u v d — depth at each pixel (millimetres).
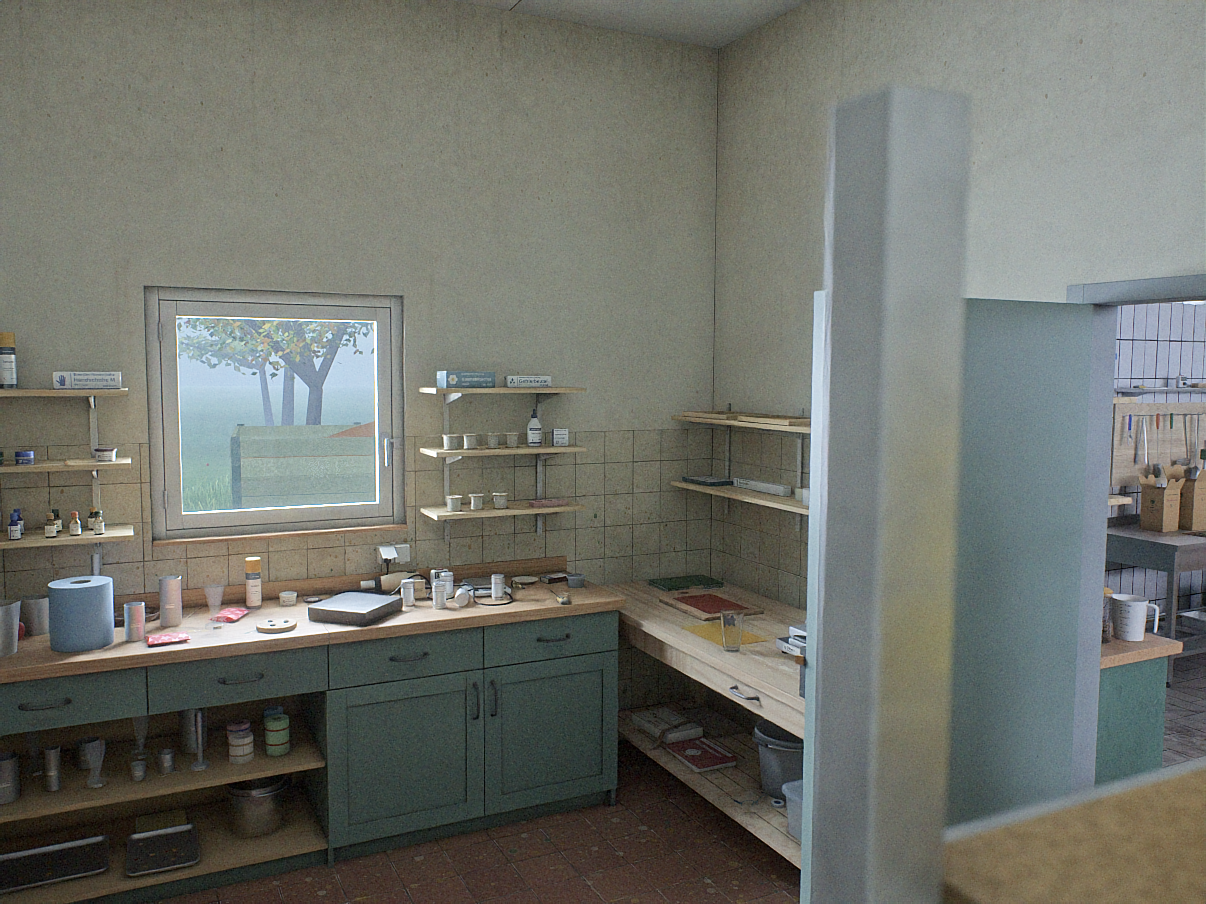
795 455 4244
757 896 3384
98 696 3149
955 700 2754
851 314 371
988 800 2847
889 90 350
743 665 3346
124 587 3701
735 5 4129
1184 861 406
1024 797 2917
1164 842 422
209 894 3375
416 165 4078
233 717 3884
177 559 3777
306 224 3898
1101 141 2879
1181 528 6095
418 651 3622
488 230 4240
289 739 3616
